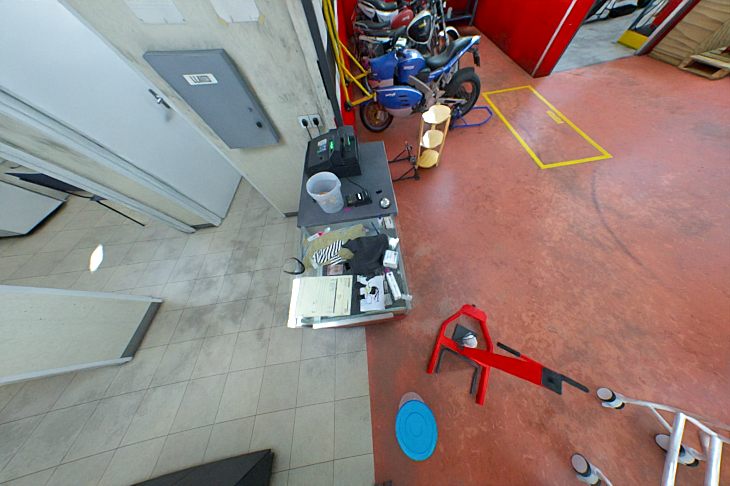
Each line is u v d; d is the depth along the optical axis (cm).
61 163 150.6
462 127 309.8
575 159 257.0
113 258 221.5
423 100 272.9
